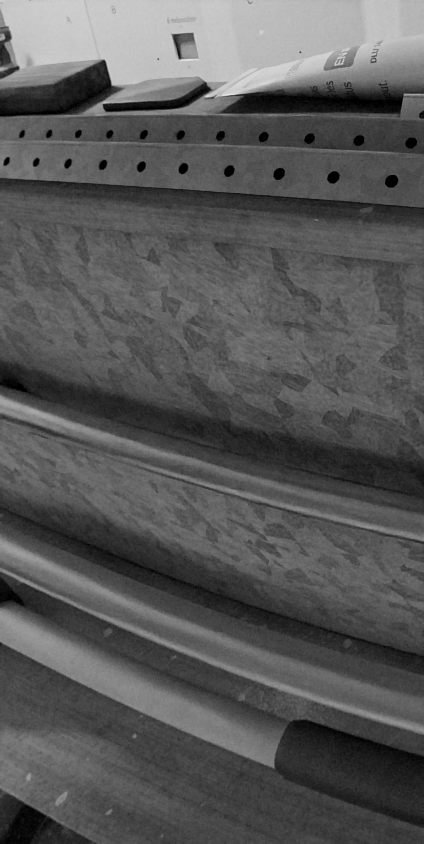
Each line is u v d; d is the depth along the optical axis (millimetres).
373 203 295
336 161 305
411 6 1828
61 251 392
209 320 381
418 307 326
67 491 616
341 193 301
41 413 443
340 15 1905
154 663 566
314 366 375
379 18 1875
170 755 491
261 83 422
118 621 312
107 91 516
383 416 381
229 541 548
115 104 460
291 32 1982
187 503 531
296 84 412
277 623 606
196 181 324
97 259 384
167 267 367
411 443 388
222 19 2022
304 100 437
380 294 329
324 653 292
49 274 410
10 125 420
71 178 349
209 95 430
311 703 533
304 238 298
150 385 443
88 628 597
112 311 409
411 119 336
